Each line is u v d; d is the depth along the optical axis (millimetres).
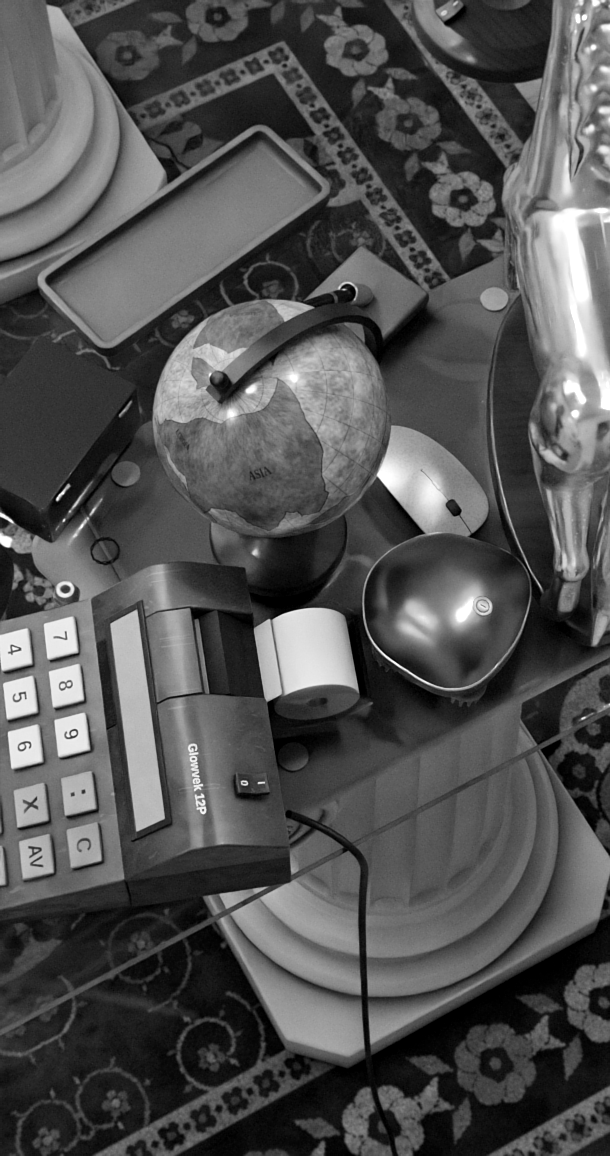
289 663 1401
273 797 1353
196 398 1314
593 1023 2130
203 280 1605
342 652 1410
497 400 1552
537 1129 2084
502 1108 2094
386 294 1603
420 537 1452
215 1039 2126
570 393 1293
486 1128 2085
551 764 2254
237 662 1395
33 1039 2128
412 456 1528
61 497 1485
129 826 1354
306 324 1305
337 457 1318
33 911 1373
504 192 1405
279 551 1496
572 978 2151
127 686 1389
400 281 1608
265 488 1316
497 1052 2118
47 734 1403
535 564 1492
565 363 1310
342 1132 2084
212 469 1318
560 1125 2086
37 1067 2115
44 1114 2095
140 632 1393
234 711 1369
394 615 1416
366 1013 1748
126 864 1349
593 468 1307
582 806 2233
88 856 1354
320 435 1307
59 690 1408
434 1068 2111
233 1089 2104
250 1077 2109
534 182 1363
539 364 1345
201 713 1358
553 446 1308
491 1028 2129
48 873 1358
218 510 1342
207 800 1331
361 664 1432
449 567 1423
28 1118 2093
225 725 1361
